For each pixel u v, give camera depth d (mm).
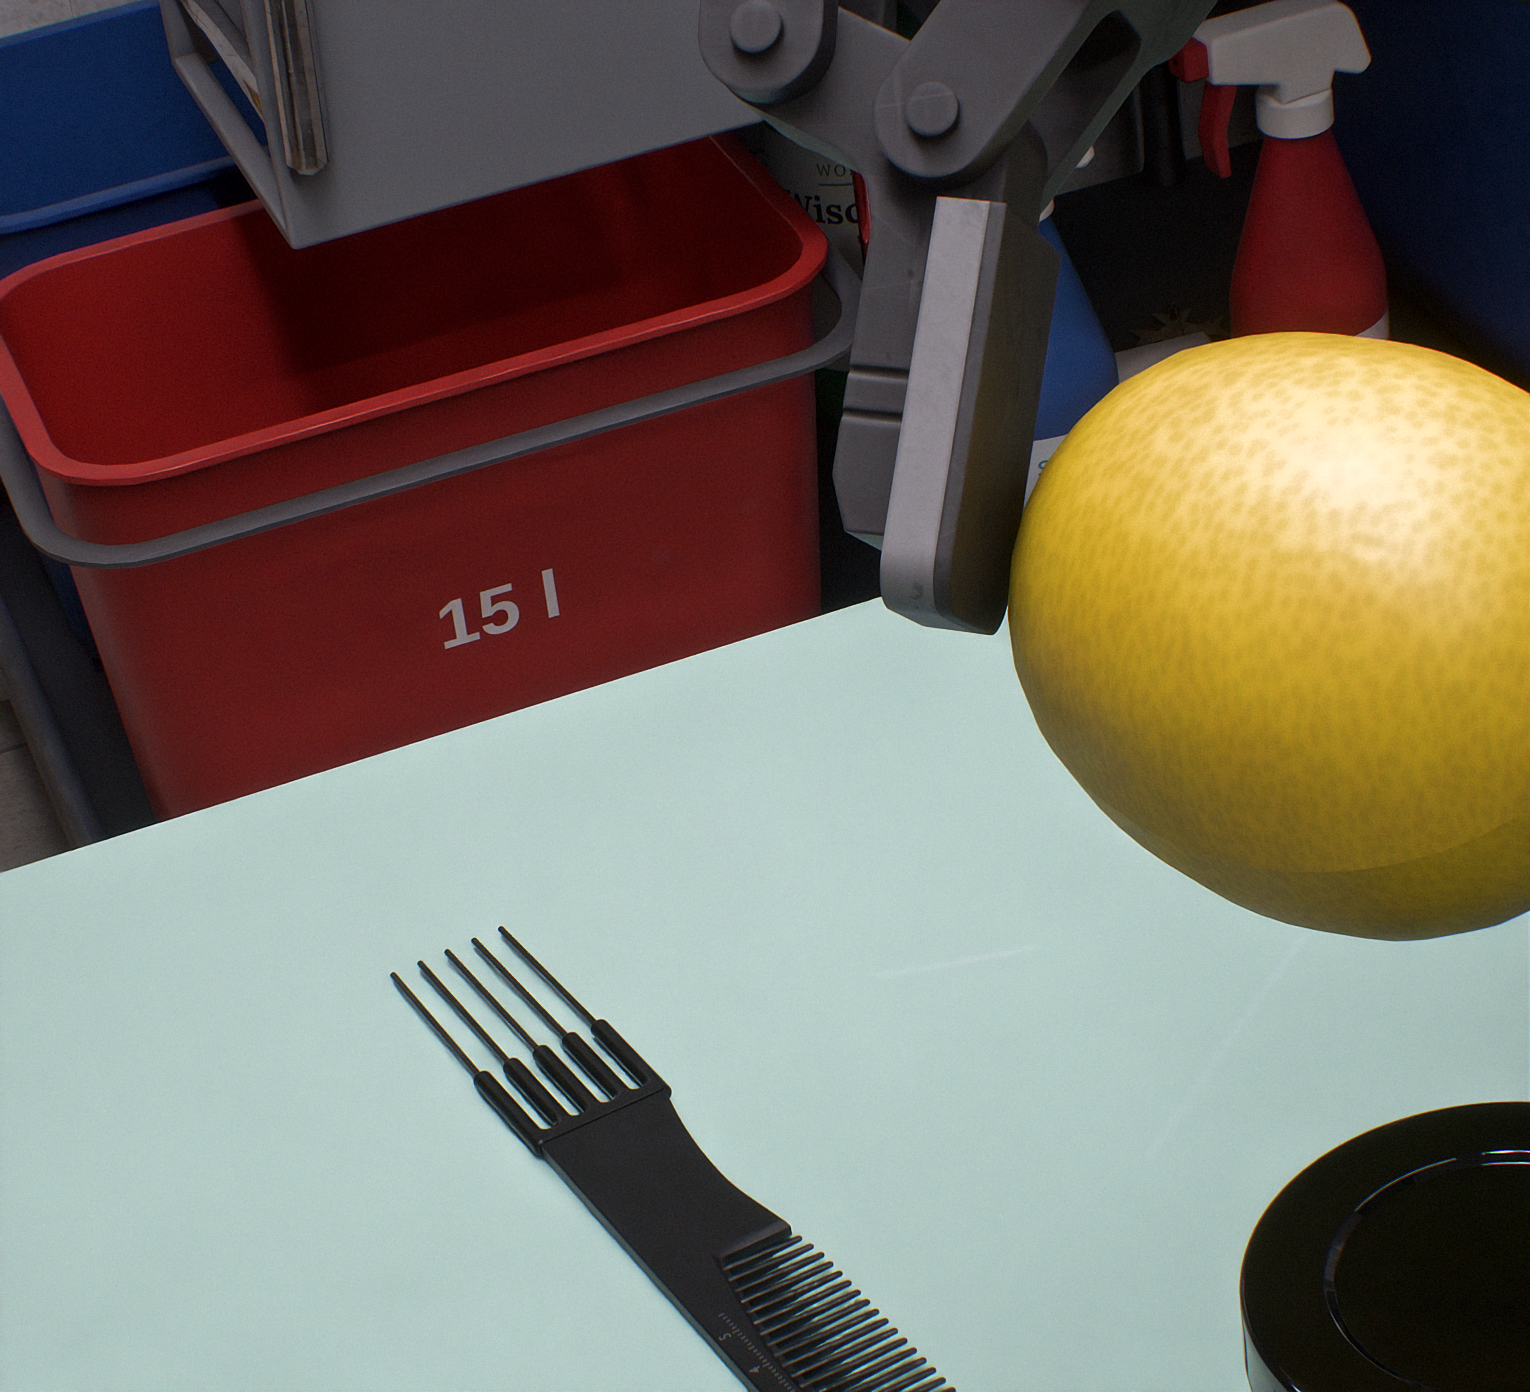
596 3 1592
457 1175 723
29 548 2087
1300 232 1845
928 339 380
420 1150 730
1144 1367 660
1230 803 363
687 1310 681
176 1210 724
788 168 2010
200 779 1716
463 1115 737
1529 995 726
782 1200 706
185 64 1747
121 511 1631
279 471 1639
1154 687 365
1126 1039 731
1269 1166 697
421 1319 692
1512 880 362
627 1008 757
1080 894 768
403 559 1683
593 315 1873
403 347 1848
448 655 1716
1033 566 382
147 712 1706
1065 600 375
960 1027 740
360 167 1591
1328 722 354
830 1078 732
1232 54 1794
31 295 1775
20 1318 705
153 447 1828
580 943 776
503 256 1846
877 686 836
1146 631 365
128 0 2084
